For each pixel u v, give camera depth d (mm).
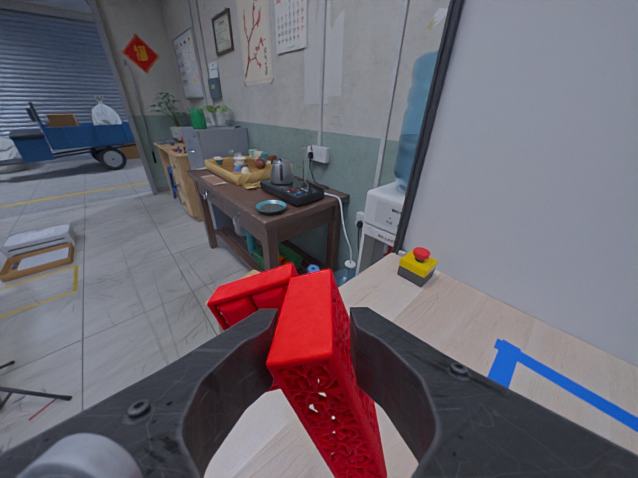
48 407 979
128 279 1717
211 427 64
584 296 414
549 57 357
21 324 1345
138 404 50
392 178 1113
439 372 60
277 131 1703
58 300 1518
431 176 554
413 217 624
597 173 357
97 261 1904
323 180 1493
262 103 1735
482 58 417
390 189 840
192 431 53
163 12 2669
